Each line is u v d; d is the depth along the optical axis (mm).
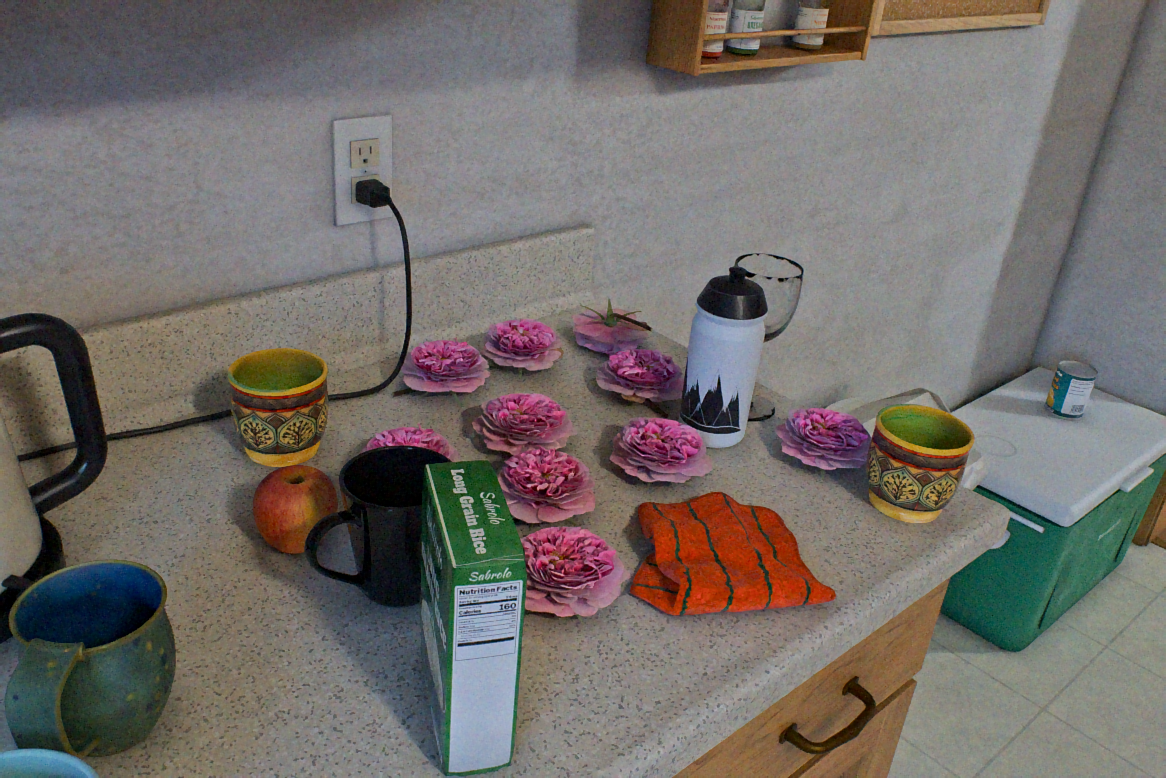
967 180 2042
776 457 1043
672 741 691
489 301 1259
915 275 2053
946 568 924
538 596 779
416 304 1183
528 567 797
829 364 1957
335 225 1089
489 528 605
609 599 786
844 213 1777
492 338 1154
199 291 1016
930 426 984
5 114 837
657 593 812
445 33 1089
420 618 718
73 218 906
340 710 690
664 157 1403
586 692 724
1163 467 2364
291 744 661
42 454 931
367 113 1064
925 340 2206
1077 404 2309
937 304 2176
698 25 1226
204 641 738
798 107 1565
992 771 1884
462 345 1127
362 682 715
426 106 1110
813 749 873
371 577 769
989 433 2238
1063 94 2185
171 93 921
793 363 1863
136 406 996
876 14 1568
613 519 919
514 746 650
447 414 1065
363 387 1103
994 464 2116
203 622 756
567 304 1345
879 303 1996
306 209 1060
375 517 730
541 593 784
